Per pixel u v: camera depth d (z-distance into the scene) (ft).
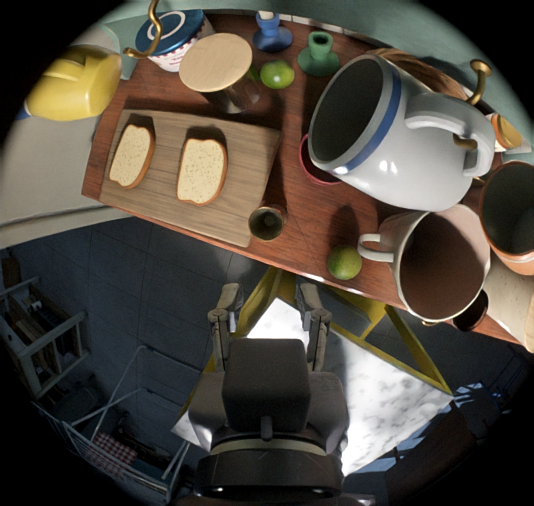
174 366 5.359
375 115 0.288
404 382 1.612
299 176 1.412
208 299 4.873
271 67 1.125
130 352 5.465
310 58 1.189
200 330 5.044
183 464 6.587
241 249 1.531
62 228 1.786
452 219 0.919
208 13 1.197
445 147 0.311
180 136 1.368
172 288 4.916
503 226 0.533
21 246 5.420
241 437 0.204
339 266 1.312
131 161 1.377
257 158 1.356
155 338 5.245
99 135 1.472
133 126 1.331
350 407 1.701
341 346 1.591
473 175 0.325
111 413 5.581
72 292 5.358
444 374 4.736
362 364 1.607
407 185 0.362
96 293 5.224
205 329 5.032
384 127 0.294
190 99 1.371
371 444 1.797
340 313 3.545
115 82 0.550
